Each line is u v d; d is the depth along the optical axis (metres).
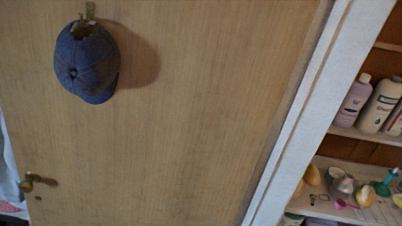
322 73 0.819
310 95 0.860
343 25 0.741
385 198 1.375
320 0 0.713
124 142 0.975
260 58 0.767
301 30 0.717
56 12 0.748
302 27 0.713
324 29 0.740
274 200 1.127
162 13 0.725
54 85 0.874
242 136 0.916
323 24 0.744
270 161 1.003
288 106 0.888
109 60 0.740
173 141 0.953
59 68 0.713
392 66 1.187
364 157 1.461
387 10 0.712
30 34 0.788
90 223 1.254
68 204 1.193
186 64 0.796
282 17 0.704
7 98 0.917
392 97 1.141
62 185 1.129
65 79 0.720
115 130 0.949
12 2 0.743
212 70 0.799
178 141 0.951
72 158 1.041
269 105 0.844
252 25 0.721
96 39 0.716
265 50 0.754
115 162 1.032
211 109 0.870
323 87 0.842
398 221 1.268
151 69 0.814
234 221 1.221
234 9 0.704
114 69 0.766
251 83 0.810
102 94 0.859
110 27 0.757
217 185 1.049
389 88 1.129
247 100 0.842
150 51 0.785
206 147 0.954
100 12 0.737
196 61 0.789
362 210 1.287
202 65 0.794
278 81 0.799
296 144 0.966
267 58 0.765
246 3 0.694
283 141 0.950
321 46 0.765
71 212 1.222
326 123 0.910
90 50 0.702
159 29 0.748
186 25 0.736
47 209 1.226
